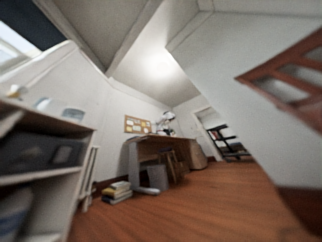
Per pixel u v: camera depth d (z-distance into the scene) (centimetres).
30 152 36.2
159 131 141.4
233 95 65.1
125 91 234.9
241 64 69.0
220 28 96.3
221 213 47.3
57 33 108.0
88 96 126.5
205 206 54.9
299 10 54.5
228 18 93.7
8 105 35.1
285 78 43.7
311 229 31.8
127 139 143.4
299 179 37.5
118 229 45.5
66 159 48.3
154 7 111.3
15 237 39.7
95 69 161.6
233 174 109.5
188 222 44.2
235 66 71.5
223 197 62.2
